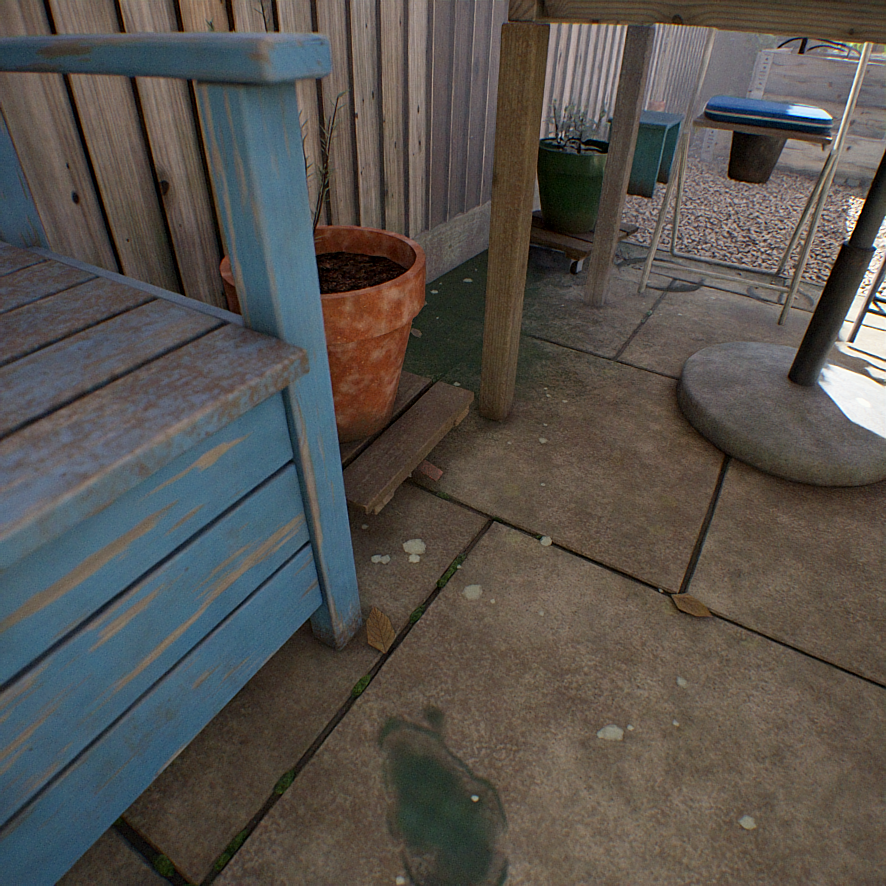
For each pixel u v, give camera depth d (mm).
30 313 467
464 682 691
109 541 377
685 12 639
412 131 1347
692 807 580
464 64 1447
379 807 578
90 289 506
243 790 586
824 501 954
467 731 644
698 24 640
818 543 878
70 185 756
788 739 636
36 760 378
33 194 712
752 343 1278
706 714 661
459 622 759
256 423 464
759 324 1493
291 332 449
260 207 382
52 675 370
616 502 945
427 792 588
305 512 568
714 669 708
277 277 416
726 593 802
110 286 511
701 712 663
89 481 306
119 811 470
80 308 474
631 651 728
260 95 348
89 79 722
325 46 341
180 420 351
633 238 2013
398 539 874
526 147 808
